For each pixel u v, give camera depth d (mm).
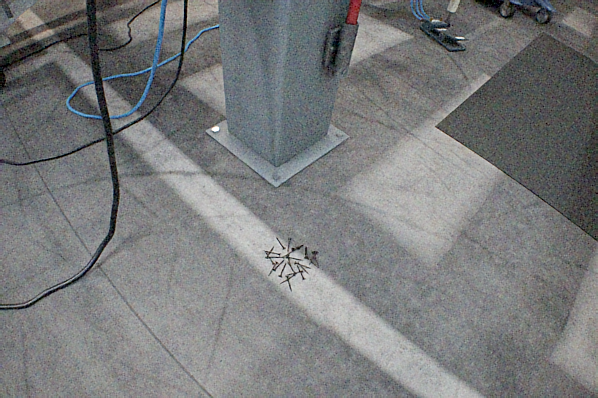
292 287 631
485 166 882
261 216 718
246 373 527
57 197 688
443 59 1220
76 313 545
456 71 1176
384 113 964
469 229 750
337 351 565
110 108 877
